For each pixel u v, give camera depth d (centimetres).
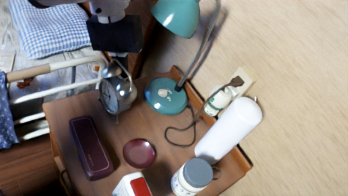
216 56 72.3
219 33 69.1
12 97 80.8
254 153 69.4
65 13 105.3
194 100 77.0
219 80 73.8
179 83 73.8
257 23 58.4
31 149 108.5
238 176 66.5
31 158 105.7
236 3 61.6
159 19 45.0
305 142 55.3
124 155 58.0
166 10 44.3
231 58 68.0
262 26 57.5
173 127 69.2
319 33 46.4
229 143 56.7
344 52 42.8
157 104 70.2
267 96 61.7
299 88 53.8
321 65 47.9
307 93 52.3
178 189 54.9
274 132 62.3
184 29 45.7
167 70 93.0
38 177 101.6
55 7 107.7
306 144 55.1
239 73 64.0
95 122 62.2
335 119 47.7
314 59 49.0
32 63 93.3
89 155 52.4
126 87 55.7
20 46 91.2
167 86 75.4
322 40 46.3
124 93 55.2
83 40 102.7
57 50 96.1
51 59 98.7
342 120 46.4
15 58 91.7
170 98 72.7
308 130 54.0
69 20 102.5
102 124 62.5
